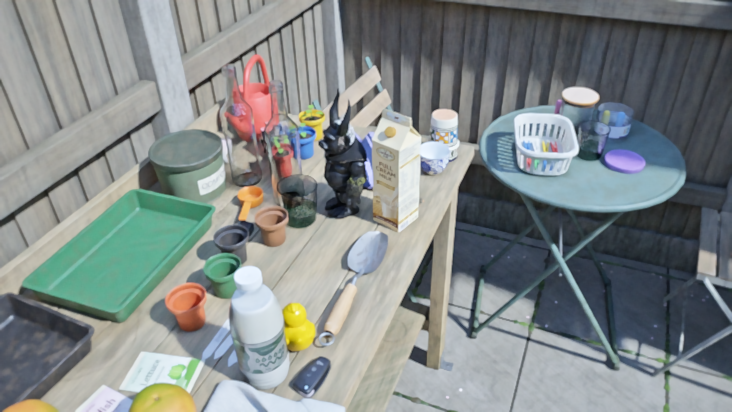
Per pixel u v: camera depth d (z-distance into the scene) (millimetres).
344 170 1287
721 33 1895
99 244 1297
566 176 1701
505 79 2247
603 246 2476
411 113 2494
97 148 1338
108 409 959
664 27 1948
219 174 1411
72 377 1018
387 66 2411
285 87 2181
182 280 1205
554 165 1671
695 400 1921
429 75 2363
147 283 1133
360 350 1049
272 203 1410
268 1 1943
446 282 1807
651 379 1990
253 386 982
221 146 1393
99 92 1365
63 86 1270
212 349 1058
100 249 1285
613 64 2069
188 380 1001
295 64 2209
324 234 1312
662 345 2102
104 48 1348
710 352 2073
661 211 2314
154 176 1483
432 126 1498
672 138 2135
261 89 1663
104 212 1314
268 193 1444
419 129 2517
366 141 1564
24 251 1189
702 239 1851
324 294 1163
